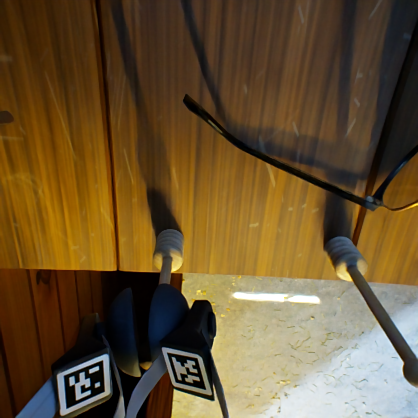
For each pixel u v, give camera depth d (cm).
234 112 23.0
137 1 20.6
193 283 120.8
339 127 23.4
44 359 62.9
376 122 23.2
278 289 121.5
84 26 21.1
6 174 24.9
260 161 24.3
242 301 123.9
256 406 145.2
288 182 25.0
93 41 21.4
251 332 129.6
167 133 23.6
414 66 21.9
